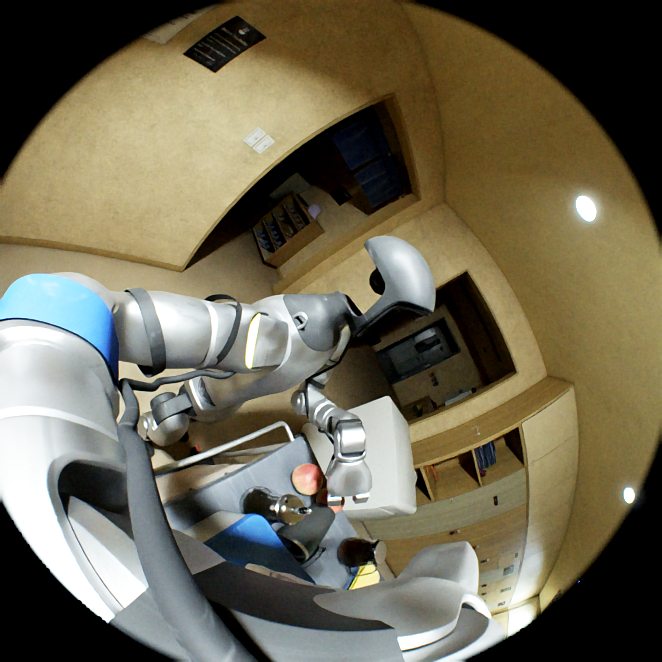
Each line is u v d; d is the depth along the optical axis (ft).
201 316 0.472
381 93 1.742
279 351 0.802
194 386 1.470
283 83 1.355
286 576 0.185
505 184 2.287
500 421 3.986
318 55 0.852
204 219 3.604
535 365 4.193
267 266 8.980
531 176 1.421
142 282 3.491
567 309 2.237
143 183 1.996
